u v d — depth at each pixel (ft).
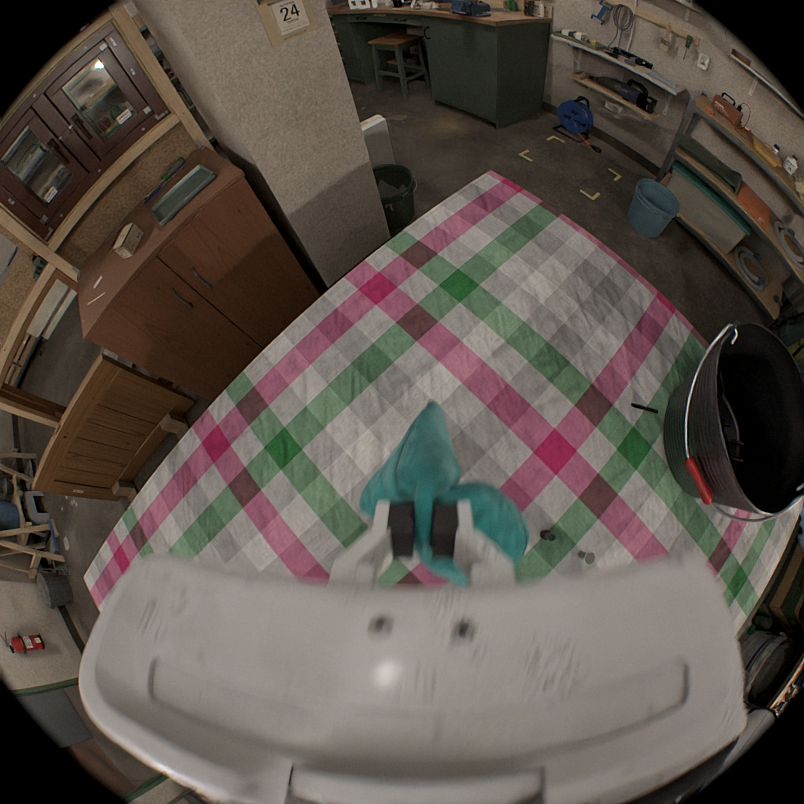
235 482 2.141
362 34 5.623
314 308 2.398
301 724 0.170
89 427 3.492
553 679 0.192
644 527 1.728
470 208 2.478
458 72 5.108
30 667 1.917
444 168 5.826
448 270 2.342
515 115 5.953
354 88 7.417
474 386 2.106
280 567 1.959
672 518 1.704
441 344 2.203
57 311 6.607
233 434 2.232
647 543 1.696
